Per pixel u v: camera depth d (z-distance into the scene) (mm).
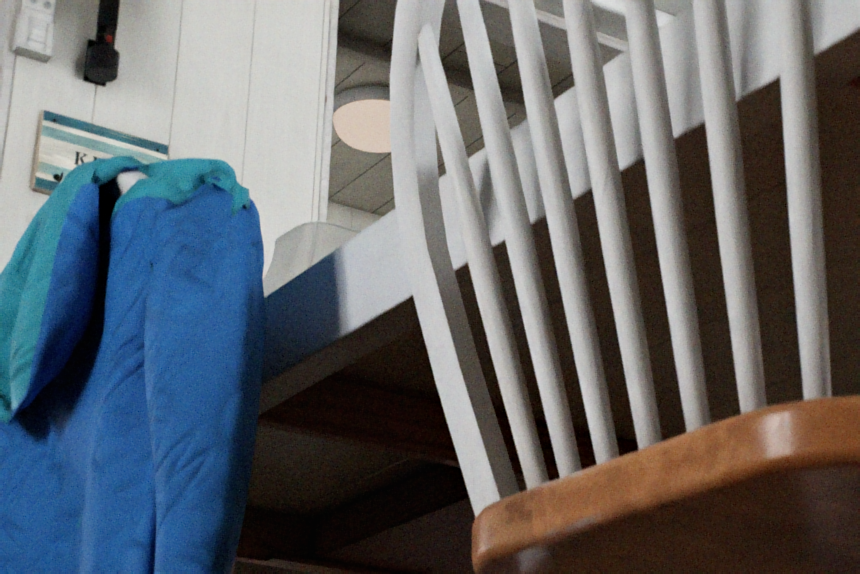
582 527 960
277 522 2153
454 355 1171
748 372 913
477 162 1277
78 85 2971
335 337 1415
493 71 1128
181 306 1382
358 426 1667
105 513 1421
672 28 1099
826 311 891
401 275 1340
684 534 960
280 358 1498
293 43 3244
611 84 1145
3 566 1642
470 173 1157
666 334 1556
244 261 1374
